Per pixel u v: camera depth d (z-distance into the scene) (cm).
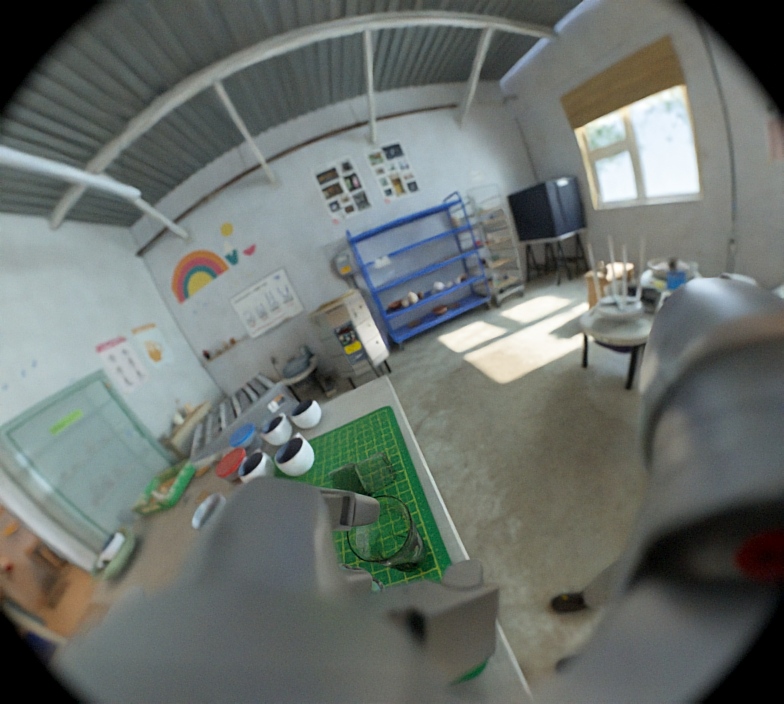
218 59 77.3
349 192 265.3
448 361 240.3
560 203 238.9
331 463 52.3
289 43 86.8
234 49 75.8
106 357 142.5
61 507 45.9
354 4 70.5
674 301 5.6
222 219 238.7
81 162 66.3
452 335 293.3
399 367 275.2
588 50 87.4
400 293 335.2
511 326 248.1
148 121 83.3
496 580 65.7
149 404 183.3
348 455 52.7
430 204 292.6
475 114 241.9
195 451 121.3
